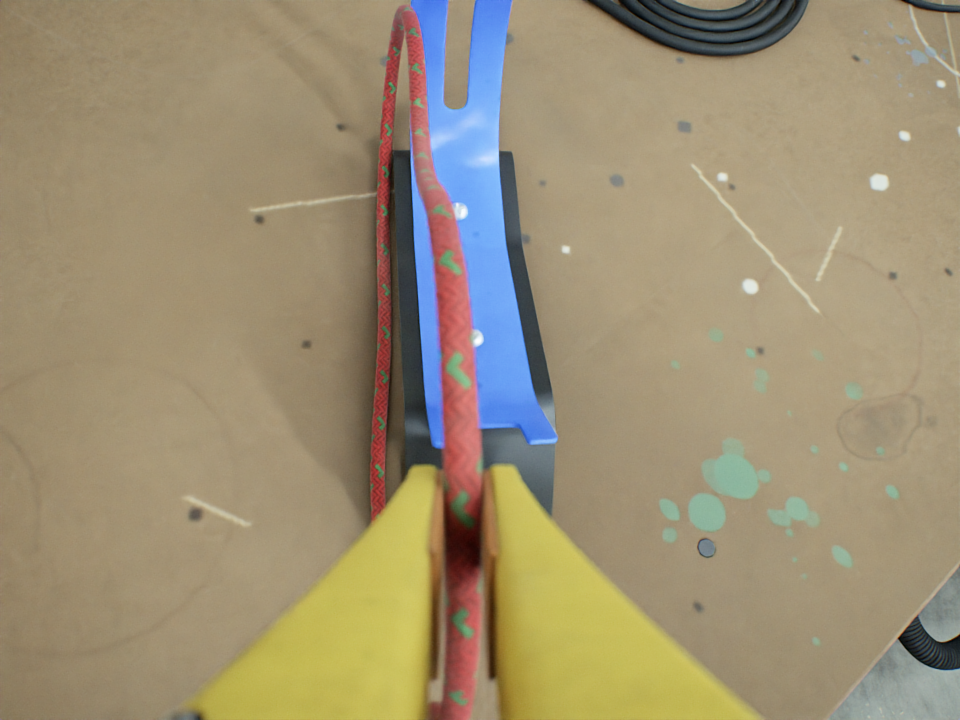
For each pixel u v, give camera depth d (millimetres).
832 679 281
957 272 349
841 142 368
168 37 349
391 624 71
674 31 376
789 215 351
